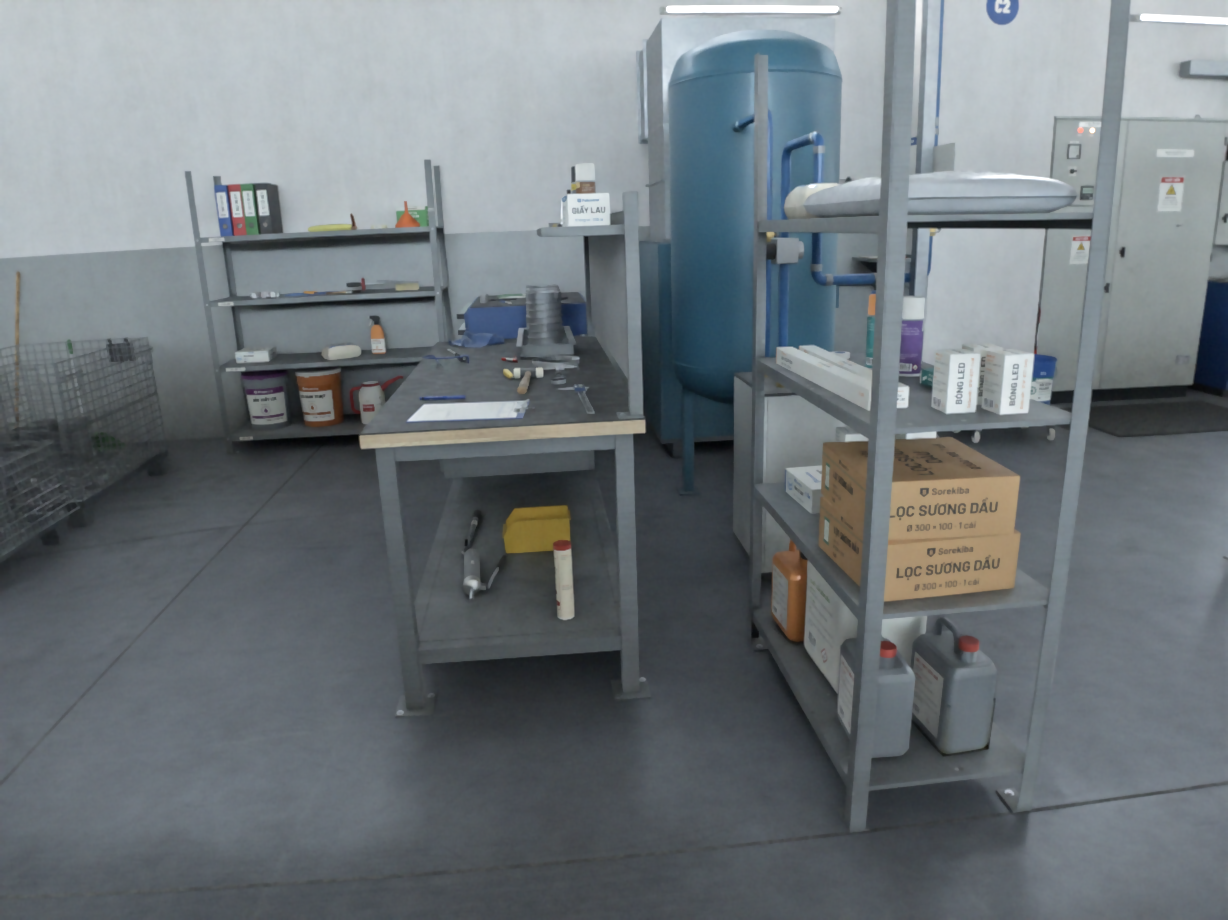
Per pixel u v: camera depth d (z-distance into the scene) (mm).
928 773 1810
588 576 2744
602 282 3052
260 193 4998
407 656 2296
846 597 1769
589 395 2459
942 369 1657
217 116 5182
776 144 3399
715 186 3513
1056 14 4717
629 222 2023
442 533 3187
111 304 5435
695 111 3491
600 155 5471
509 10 5174
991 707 1844
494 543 3064
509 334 3890
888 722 1832
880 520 1598
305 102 5211
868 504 1608
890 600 1718
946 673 1822
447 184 5432
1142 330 5740
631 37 5285
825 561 1935
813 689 2168
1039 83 4820
